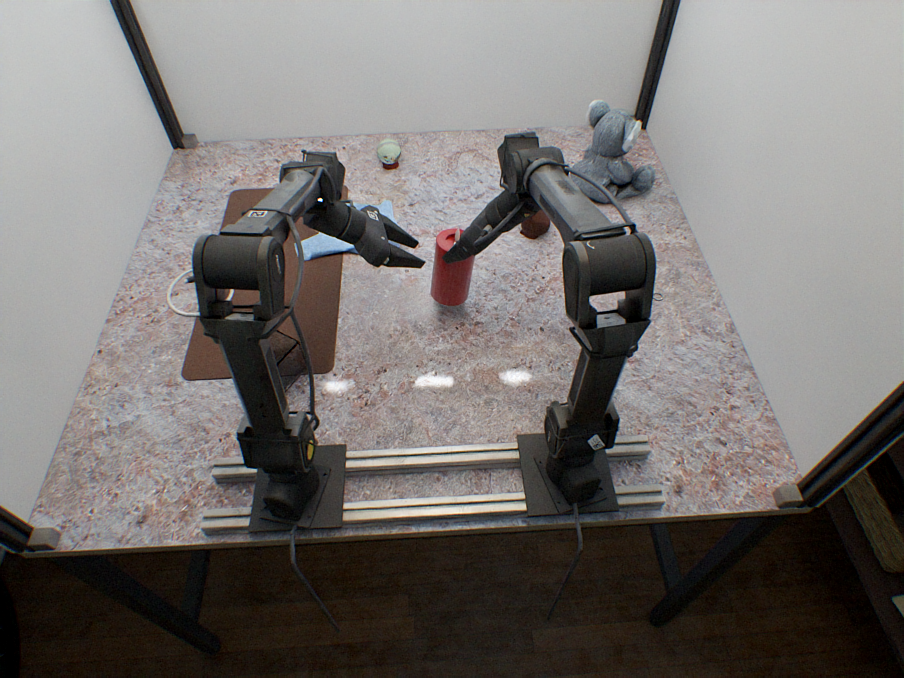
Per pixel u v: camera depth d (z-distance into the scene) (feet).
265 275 2.070
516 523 3.007
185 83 4.678
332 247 4.154
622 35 4.572
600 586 5.400
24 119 3.155
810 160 2.934
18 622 4.729
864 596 5.309
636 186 4.514
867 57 2.511
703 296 3.936
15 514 2.944
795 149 3.050
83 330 3.609
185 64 4.559
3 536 2.760
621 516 3.023
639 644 5.099
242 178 4.772
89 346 3.664
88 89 3.780
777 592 5.344
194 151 5.009
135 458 3.253
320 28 4.409
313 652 5.091
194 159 4.939
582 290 2.009
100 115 3.909
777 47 3.153
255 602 5.347
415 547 5.639
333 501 2.964
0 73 2.985
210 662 5.048
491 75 4.771
